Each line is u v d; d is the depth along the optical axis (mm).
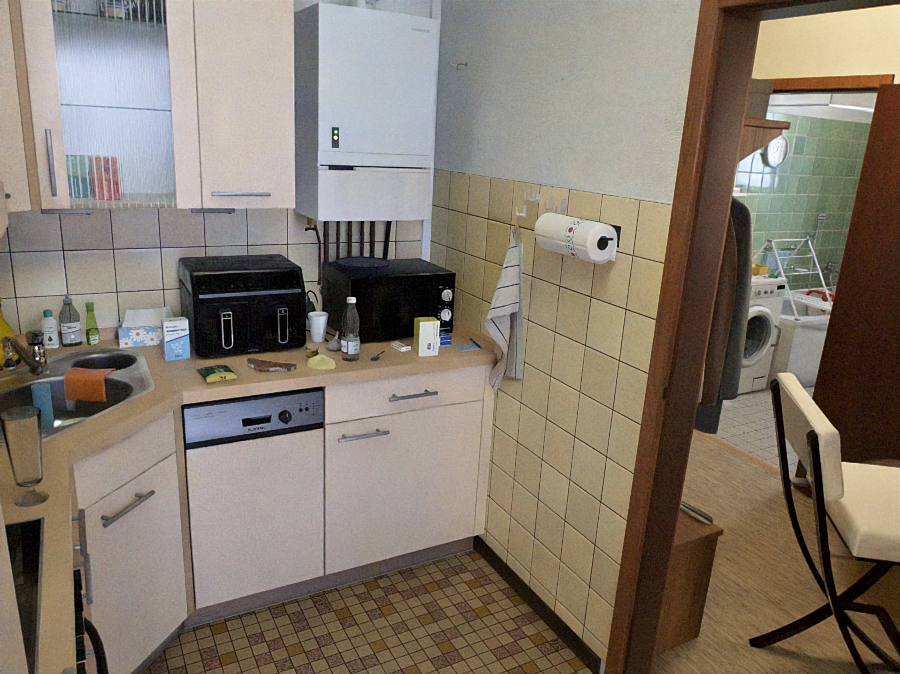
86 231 2361
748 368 4867
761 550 3008
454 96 2731
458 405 2578
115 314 2480
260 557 2343
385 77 2386
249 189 2250
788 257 5344
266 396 2192
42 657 1010
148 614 2041
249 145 2212
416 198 2578
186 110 2094
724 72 1645
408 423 2489
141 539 1967
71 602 1130
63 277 2365
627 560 2051
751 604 2643
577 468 2239
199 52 2067
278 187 2295
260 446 2230
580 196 2102
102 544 1815
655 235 1846
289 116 2248
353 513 2480
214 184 2193
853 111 5651
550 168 2232
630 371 1979
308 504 2378
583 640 2294
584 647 2278
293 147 2282
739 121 1715
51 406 2002
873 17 3064
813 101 5372
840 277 3247
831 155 5655
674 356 1847
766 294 4729
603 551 2163
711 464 3809
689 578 2317
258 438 2219
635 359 1957
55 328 2333
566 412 2264
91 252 2386
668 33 1751
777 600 2674
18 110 1864
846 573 2873
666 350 1838
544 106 2229
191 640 2292
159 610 2090
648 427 1923
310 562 2448
